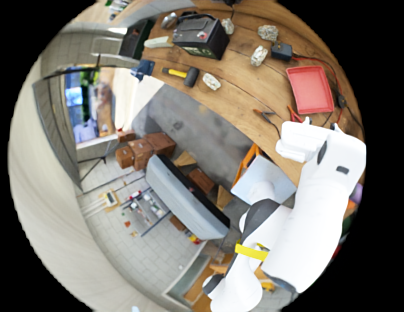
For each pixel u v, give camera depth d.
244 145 1.167
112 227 1.715
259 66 0.243
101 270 0.640
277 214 0.121
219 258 2.571
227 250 2.112
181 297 1.305
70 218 0.872
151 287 1.031
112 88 3.393
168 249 1.918
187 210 1.092
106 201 1.982
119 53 0.762
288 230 0.062
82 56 0.687
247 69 0.278
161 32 0.390
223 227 0.986
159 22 0.348
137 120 2.606
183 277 2.365
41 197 0.366
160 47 0.455
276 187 0.494
